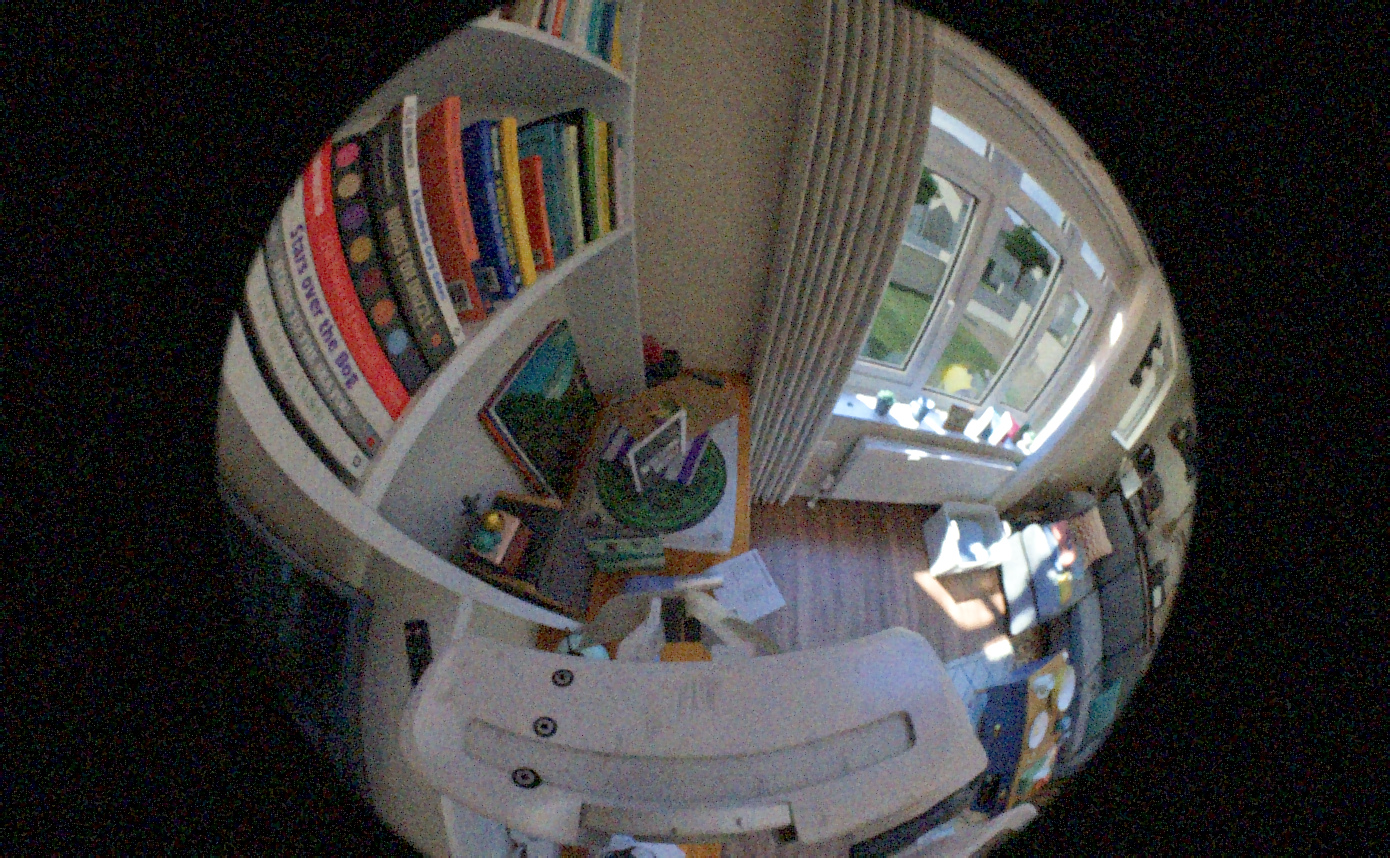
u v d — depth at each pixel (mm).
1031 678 479
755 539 1422
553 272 297
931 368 1034
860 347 740
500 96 134
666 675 83
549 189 245
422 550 154
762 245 659
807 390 943
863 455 1149
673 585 530
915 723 51
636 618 162
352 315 78
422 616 175
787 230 540
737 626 238
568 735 55
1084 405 599
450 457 363
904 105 210
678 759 54
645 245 681
